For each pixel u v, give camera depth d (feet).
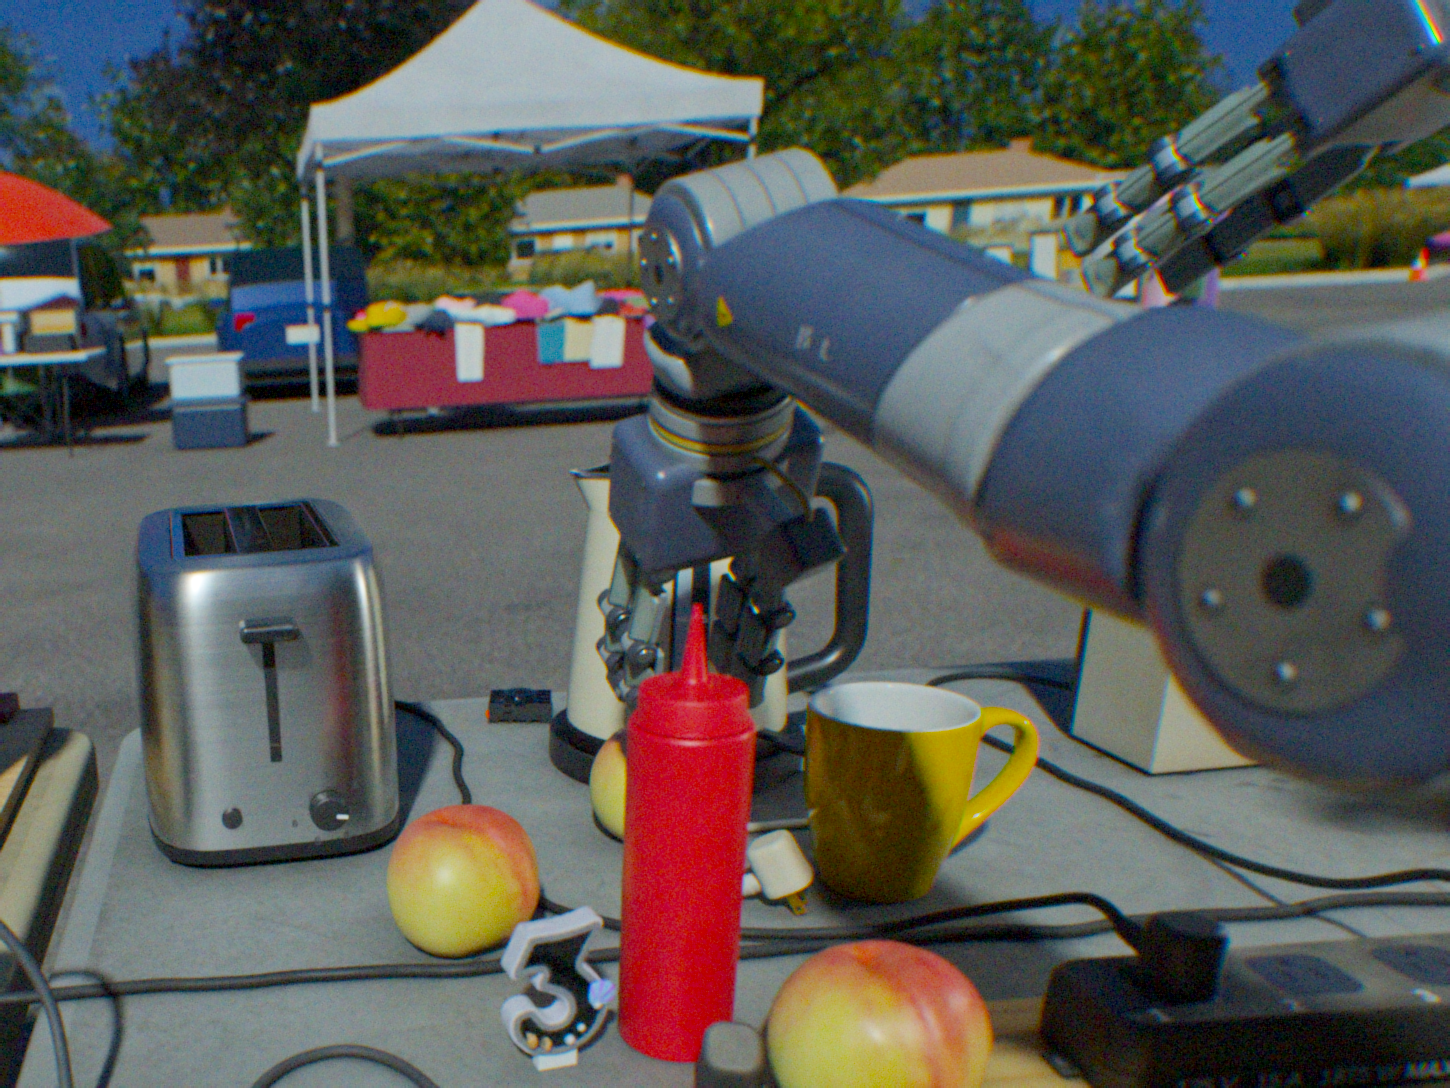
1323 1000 1.662
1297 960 1.755
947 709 2.341
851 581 2.934
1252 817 2.586
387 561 17.514
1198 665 0.950
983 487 1.152
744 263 1.517
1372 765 0.840
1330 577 0.830
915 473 1.293
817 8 91.676
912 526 17.702
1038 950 2.145
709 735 1.714
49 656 13.792
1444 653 0.767
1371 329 0.814
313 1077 1.920
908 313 1.280
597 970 2.167
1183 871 2.383
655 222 1.683
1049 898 1.970
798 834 2.634
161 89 107.626
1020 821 2.631
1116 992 1.708
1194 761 2.789
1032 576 1.160
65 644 14.241
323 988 2.163
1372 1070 1.660
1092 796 2.729
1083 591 1.094
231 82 103.945
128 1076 1.950
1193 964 1.658
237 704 2.490
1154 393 0.996
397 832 2.762
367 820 2.618
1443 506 0.753
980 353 1.185
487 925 2.146
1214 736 2.771
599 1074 1.885
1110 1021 1.663
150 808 2.691
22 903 2.545
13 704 3.561
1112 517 1.013
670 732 1.733
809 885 2.416
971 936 2.180
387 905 2.439
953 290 1.254
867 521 2.882
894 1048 1.597
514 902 2.149
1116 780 2.803
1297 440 0.837
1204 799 2.682
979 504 1.165
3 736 3.381
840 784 2.256
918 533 17.236
